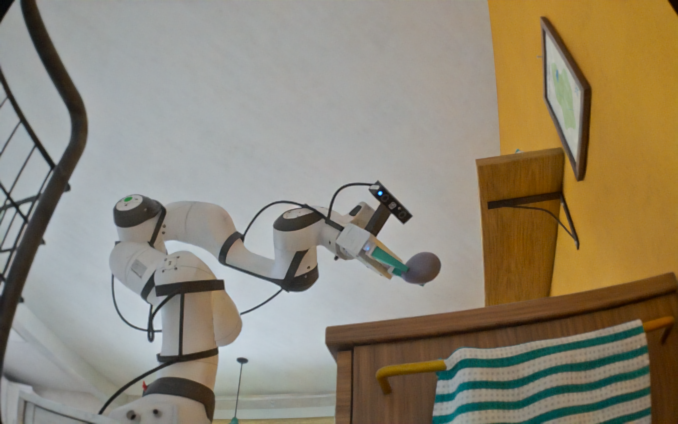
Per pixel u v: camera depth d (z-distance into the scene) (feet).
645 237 2.235
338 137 7.693
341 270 10.183
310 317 11.553
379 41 6.454
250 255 4.005
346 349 2.037
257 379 14.267
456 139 7.648
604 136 2.686
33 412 1.971
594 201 3.120
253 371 13.862
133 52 6.538
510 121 6.223
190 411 2.609
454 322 1.932
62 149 7.871
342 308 11.232
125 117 7.407
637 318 1.739
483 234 4.468
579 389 1.451
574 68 2.887
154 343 12.929
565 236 4.140
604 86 2.494
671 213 1.853
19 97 6.955
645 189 2.157
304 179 8.360
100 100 7.142
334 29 6.337
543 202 4.143
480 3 5.943
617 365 1.448
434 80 6.878
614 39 2.135
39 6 5.695
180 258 2.996
